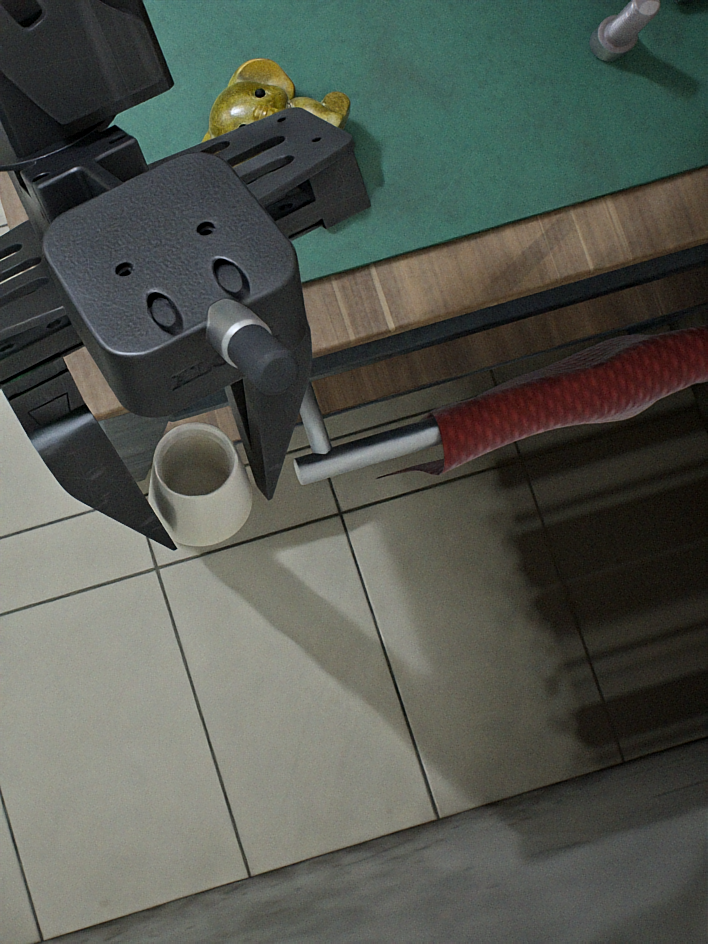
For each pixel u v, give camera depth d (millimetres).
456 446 696
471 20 620
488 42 619
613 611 1418
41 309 362
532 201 609
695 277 1234
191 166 309
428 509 1431
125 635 1414
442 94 616
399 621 1416
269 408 414
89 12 336
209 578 1421
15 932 1376
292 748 1399
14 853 1386
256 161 391
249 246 292
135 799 1393
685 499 1433
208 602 1418
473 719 1404
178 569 1423
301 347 399
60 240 304
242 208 299
